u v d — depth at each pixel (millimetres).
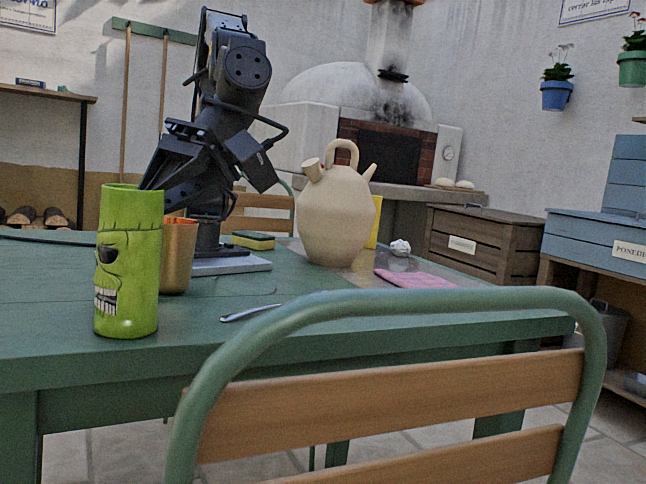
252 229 1689
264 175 611
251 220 1682
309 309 285
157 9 3126
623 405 2344
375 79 3085
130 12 3058
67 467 1463
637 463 1852
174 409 667
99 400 618
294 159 2912
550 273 2370
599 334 415
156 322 613
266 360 646
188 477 284
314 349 678
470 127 3411
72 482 1407
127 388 632
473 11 3416
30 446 568
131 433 1667
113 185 599
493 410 404
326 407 331
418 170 3243
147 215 569
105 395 621
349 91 3011
